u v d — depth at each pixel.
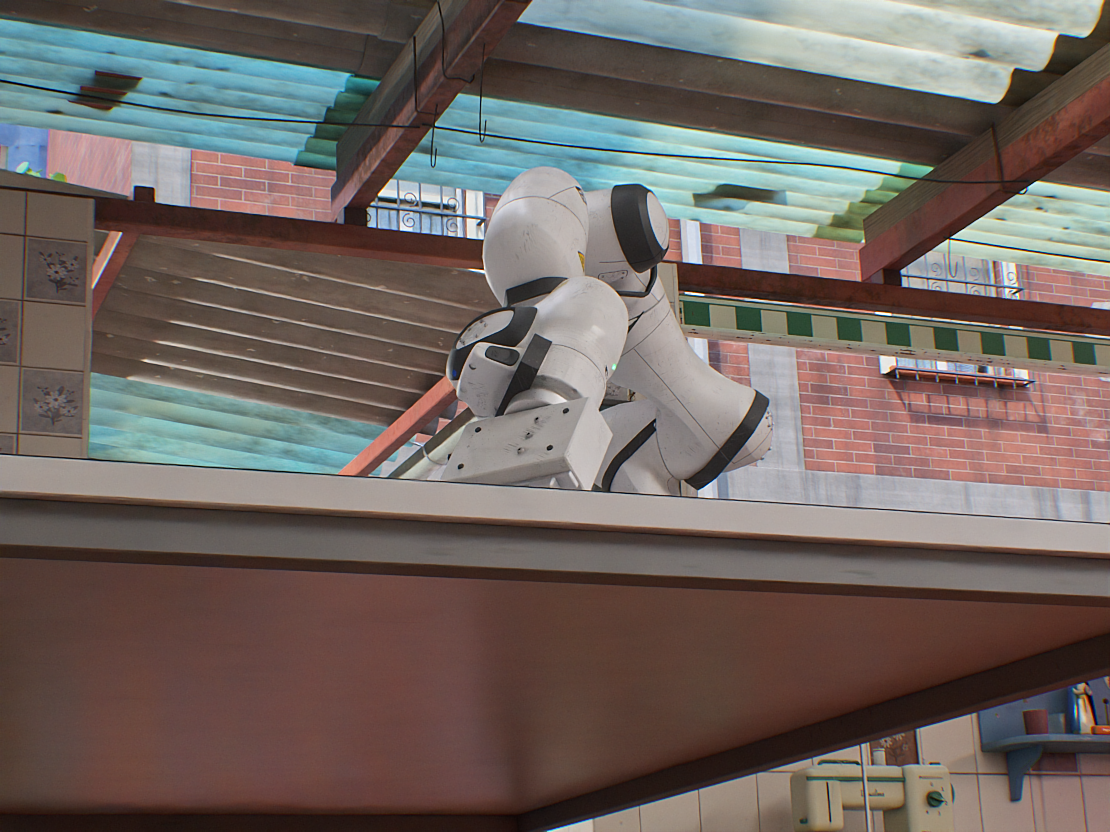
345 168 4.948
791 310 5.345
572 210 2.197
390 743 2.466
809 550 1.512
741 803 4.736
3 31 4.536
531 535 1.432
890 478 11.432
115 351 5.951
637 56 4.742
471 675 2.021
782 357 11.400
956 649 1.986
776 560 1.499
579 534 1.446
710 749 2.635
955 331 5.524
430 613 1.717
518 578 1.445
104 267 5.171
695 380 2.478
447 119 5.000
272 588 1.598
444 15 4.338
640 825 4.627
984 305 5.580
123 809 3.035
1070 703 5.083
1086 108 4.694
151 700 2.092
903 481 11.459
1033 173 4.903
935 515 1.550
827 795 4.519
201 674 1.956
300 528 1.371
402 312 5.531
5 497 1.305
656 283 2.449
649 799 2.880
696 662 1.999
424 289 5.377
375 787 2.892
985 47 4.699
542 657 1.939
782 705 2.293
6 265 4.449
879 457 11.460
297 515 1.373
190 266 5.335
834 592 1.535
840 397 11.478
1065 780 5.087
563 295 1.964
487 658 1.933
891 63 4.794
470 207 10.923
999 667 2.087
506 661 1.953
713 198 5.535
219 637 1.782
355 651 1.872
